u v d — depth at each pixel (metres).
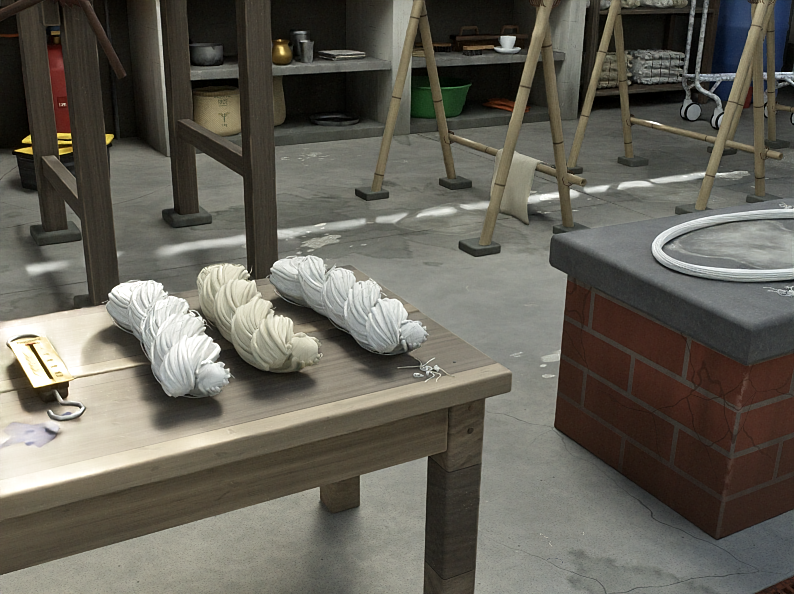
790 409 1.507
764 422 1.482
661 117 5.325
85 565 1.442
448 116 4.886
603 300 1.680
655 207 3.483
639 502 1.634
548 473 1.720
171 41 2.947
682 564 1.471
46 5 2.084
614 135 4.790
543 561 1.473
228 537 1.518
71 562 1.449
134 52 4.340
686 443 1.553
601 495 1.653
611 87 5.571
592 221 3.291
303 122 4.705
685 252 1.651
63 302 2.478
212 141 2.753
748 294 1.456
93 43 2.156
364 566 1.454
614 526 1.565
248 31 2.328
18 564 0.943
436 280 2.689
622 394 1.677
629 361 1.645
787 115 5.484
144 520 1.000
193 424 1.017
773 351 1.384
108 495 0.968
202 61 4.229
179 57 2.976
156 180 3.738
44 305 2.456
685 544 1.521
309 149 4.337
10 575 1.415
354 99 4.958
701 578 1.439
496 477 1.704
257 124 2.421
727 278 1.508
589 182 3.831
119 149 4.273
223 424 1.019
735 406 1.444
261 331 1.100
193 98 4.274
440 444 1.176
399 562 1.465
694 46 6.179
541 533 1.544
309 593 1.391
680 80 5.777
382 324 1.151
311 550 1.490
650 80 5.673
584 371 1.763
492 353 2.219
